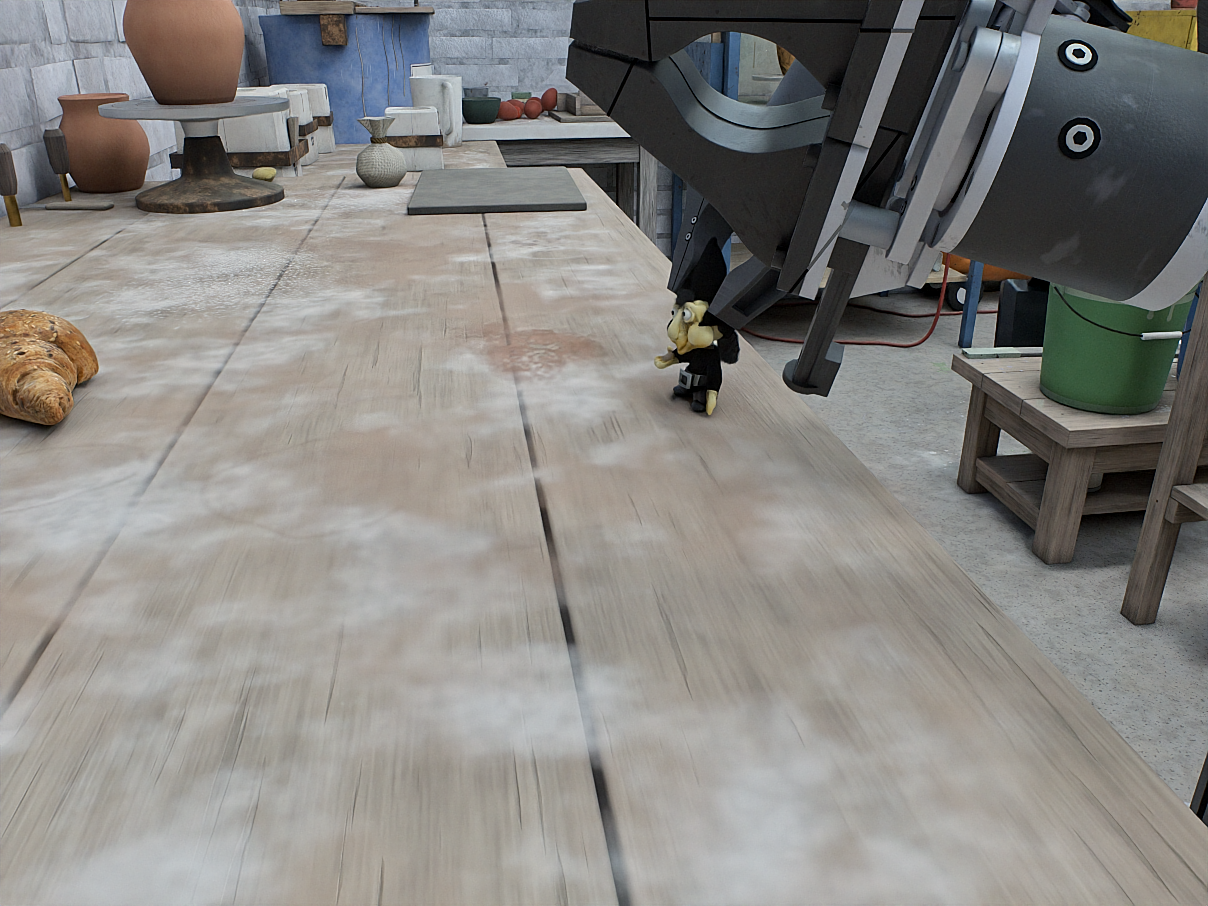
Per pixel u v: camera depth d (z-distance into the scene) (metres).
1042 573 2.005
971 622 0.340
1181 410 1.668
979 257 0.226
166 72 1.058
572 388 0.559
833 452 0.475
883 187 0.231
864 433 2.692
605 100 0.237
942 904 0.231
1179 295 0.212
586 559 0.381
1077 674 1.693
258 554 0.386
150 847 0.248
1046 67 0.198
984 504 2.293
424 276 0.809
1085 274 0.216
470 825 0.255
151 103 1.114
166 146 1.777
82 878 0.239
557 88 3.542
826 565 0.376
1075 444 1.874
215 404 0.539
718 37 2.914
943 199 0.223
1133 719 1.582
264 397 0.549
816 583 0.364
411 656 0.323
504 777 0.271
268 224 1.027
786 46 0.212
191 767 0.275
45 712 0.297
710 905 0.231
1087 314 1.873
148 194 1.118
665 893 0.235
